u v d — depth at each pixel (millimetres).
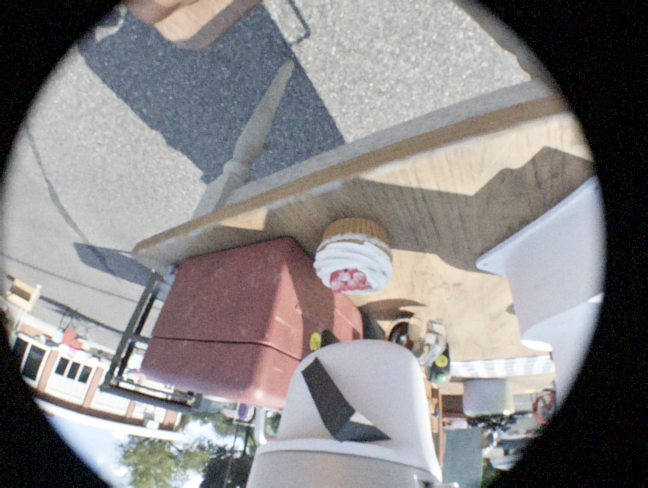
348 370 114
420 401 102
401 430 89
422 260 257
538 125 129
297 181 225
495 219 194
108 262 2438
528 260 188
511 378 654
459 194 182
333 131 962
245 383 185
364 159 192
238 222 254
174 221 1640
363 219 219
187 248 316
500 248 214
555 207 170
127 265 2406
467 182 172
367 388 104
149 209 1574
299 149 1052
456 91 760
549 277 166
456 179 172
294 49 747
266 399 190
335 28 681
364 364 114
